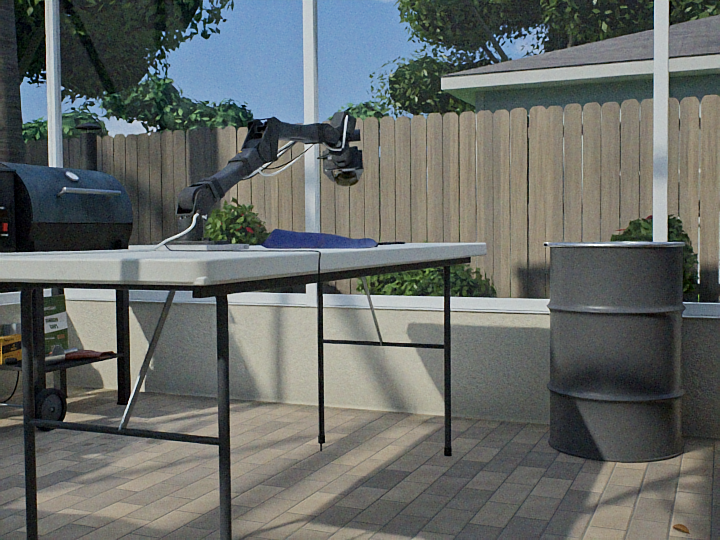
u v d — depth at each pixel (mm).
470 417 3542
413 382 3636
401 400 3662
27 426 1799
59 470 2801
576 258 2888
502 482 2622
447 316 2914
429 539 2141
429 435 3238
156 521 2294
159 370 4160
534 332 3421
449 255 2624
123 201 3841
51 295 4007
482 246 2984
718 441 3106
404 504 2419
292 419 3538
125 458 2944
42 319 3386
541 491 2528
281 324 3879
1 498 2507
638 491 2519
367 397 3725
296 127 2373
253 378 3950
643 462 2834
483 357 3509
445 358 2924
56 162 4395
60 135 4420
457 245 2706
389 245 2628
